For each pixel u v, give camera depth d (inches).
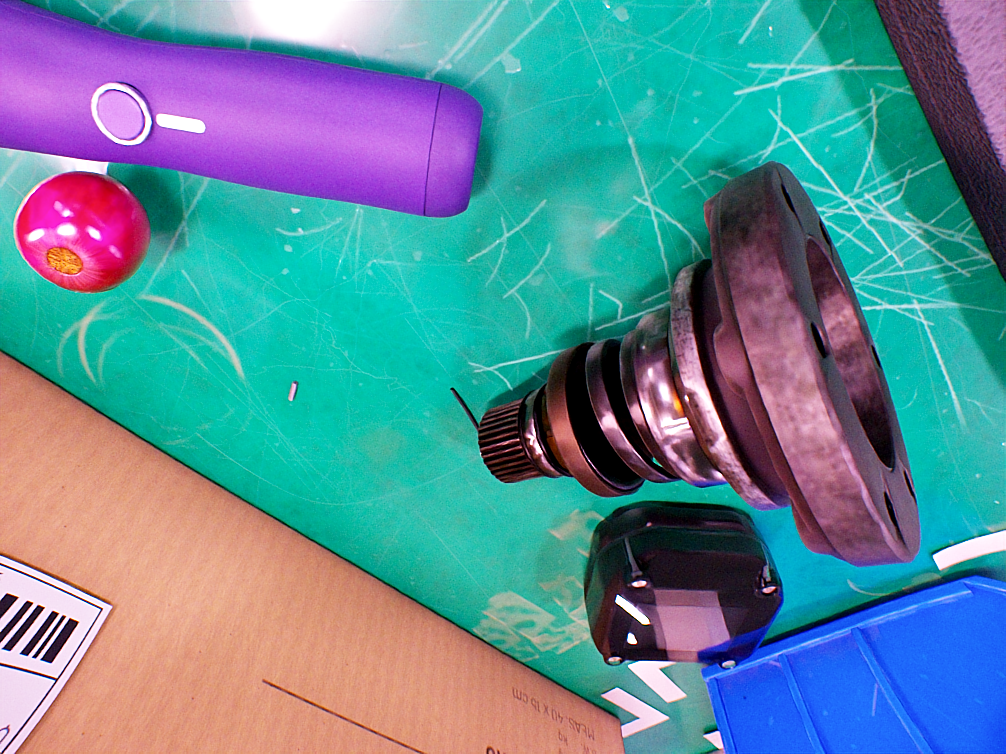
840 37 6.00
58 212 5.82
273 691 8.27
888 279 7.48
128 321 8.07
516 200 7.03
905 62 6.01
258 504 10.00
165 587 8.05
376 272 7.58
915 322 7.82
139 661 7.26
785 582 10.87
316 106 5.54
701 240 7.26
